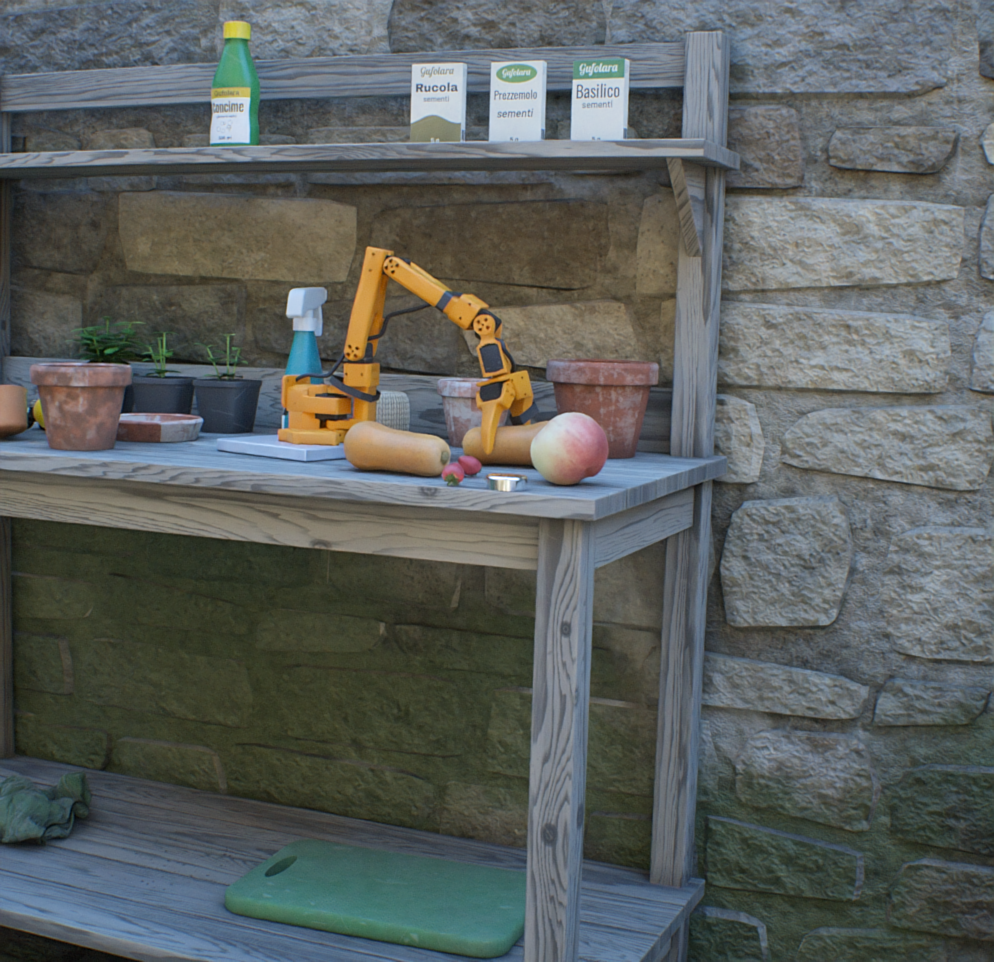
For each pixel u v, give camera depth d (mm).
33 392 2557
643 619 2207
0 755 2645
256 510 1819
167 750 2565
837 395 2075
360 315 1908
